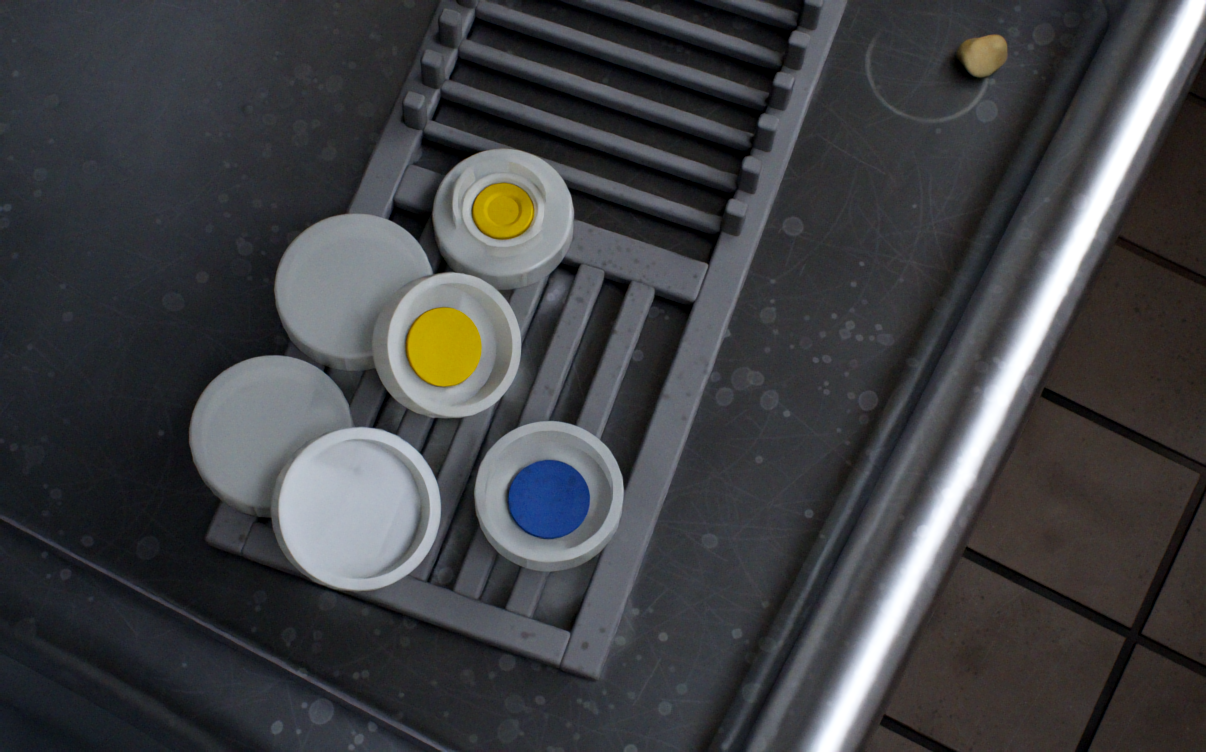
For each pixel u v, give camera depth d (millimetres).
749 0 927
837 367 887
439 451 870
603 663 834
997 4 943
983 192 914
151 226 898
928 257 904
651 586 855
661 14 923
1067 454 1830
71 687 877
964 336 844
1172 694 1767
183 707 859
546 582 854
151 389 875
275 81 921
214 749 858
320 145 912
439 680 840
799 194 911
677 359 873
